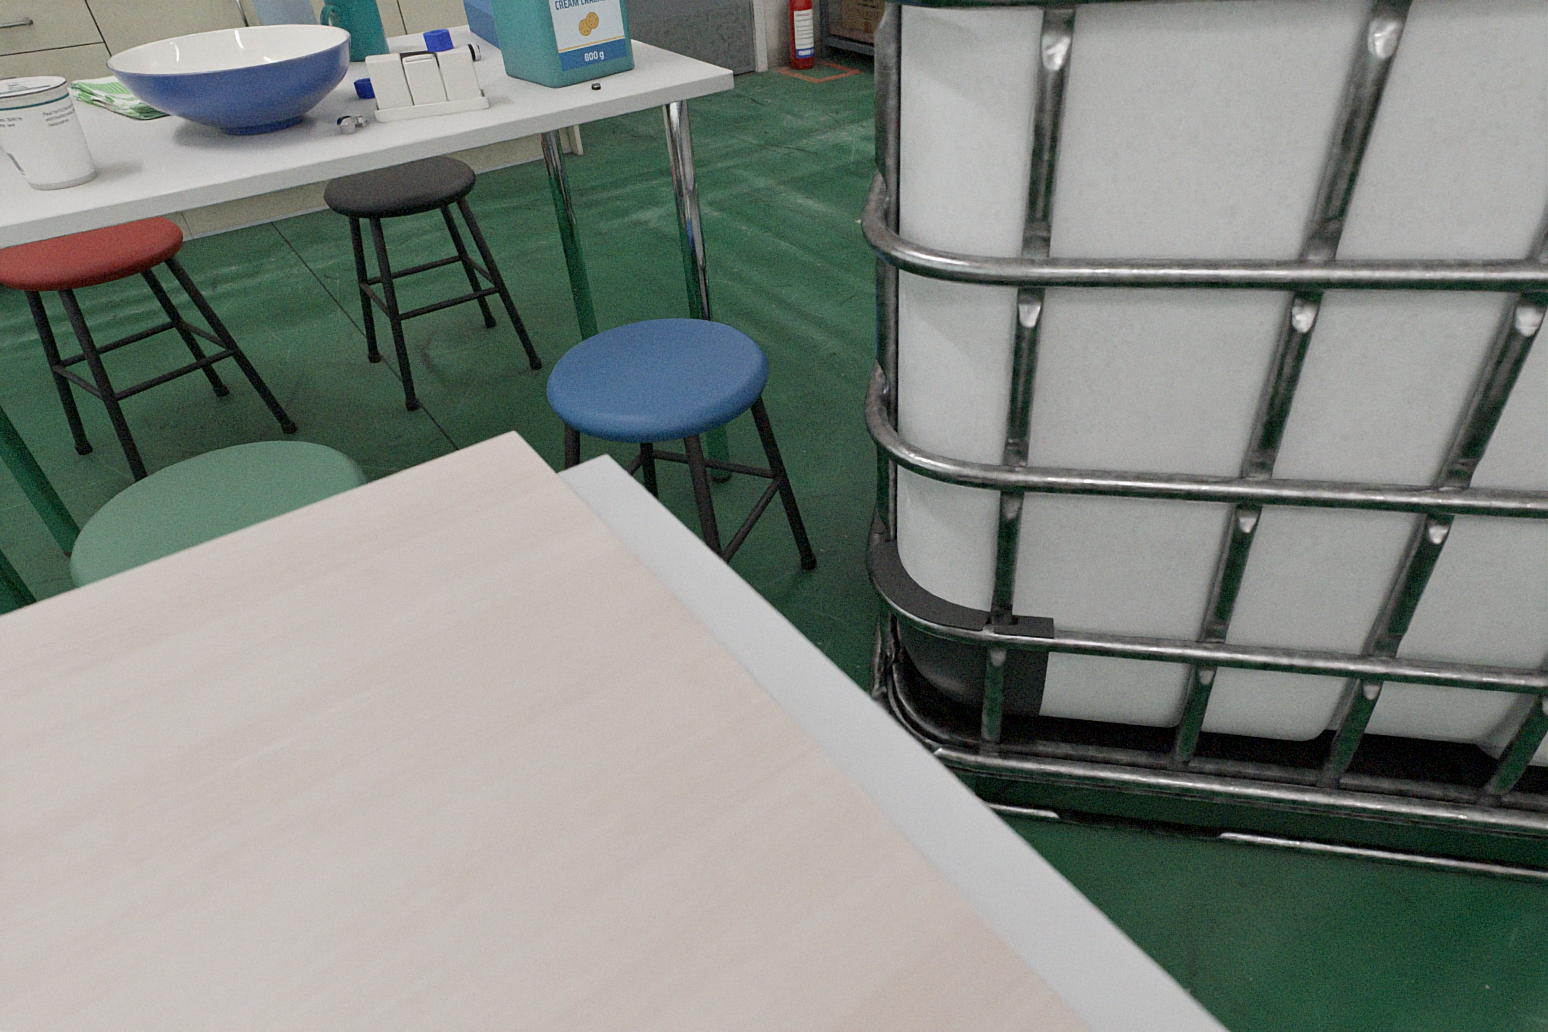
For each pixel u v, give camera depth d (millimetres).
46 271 1789
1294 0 708
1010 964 286
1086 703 1161
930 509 1063
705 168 3499
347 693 390
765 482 1914
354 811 344
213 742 374
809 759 350
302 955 303
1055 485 942
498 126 1324
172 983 299
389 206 2015
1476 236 780
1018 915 301
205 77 1205
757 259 2810
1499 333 820
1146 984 283
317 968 299
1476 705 1069
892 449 1002
